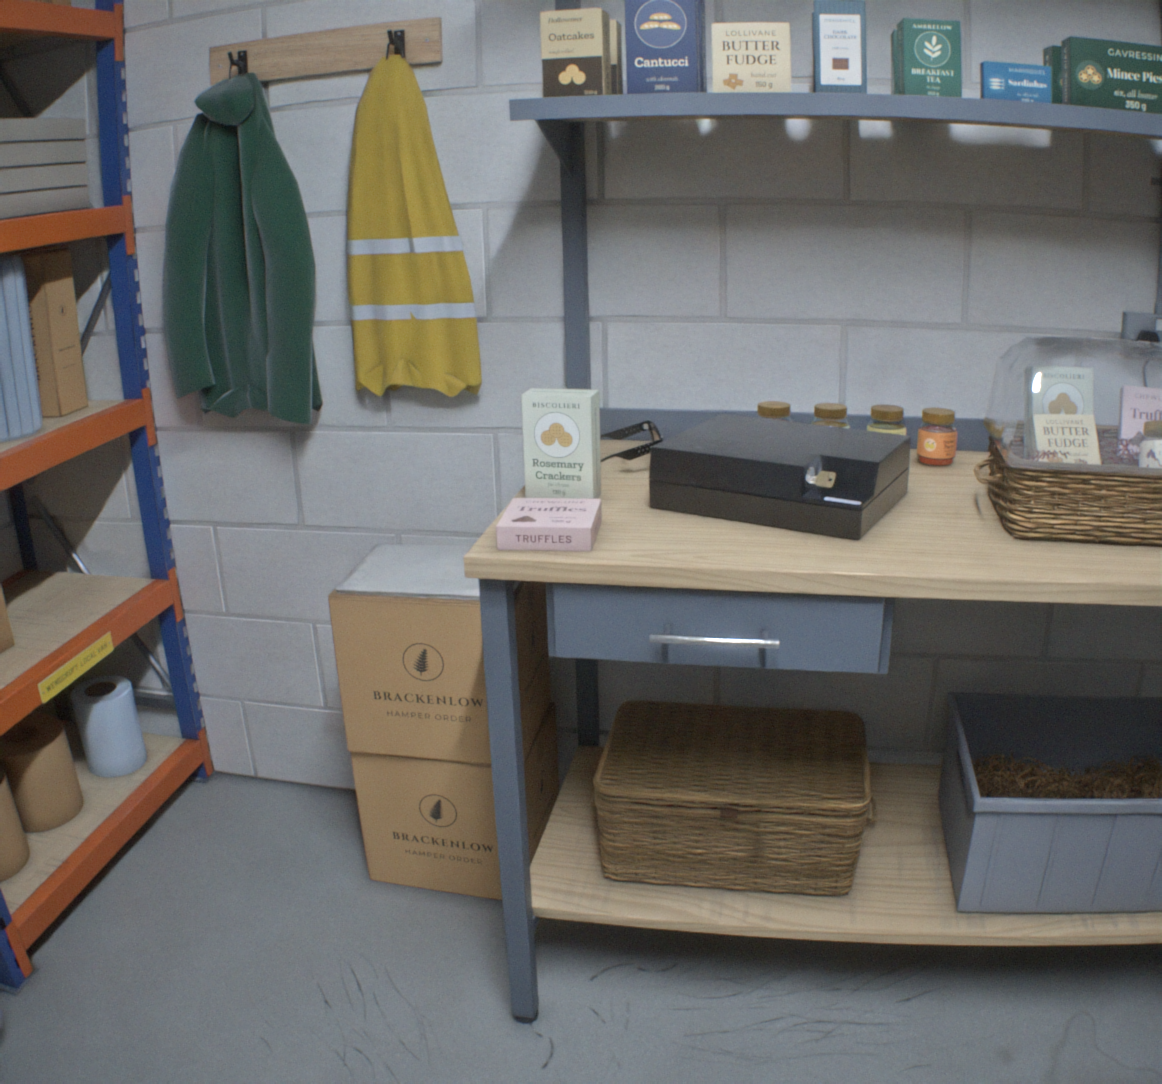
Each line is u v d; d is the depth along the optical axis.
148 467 2.252
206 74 1.970
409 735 1.979
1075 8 1.615
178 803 2.415
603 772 1.762
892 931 1.617
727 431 1.652
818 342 1.922
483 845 2.038
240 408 2.118
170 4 1.933
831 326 1.907
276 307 1.962
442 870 2.085
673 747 1.835
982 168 1.754
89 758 2.296
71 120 1.910
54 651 1.965
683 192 1.879
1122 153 1.685
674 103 1.495
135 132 2.039
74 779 2.147
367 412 2.147
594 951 1.922
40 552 2.447
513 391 2.071
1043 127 1.602
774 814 1.675
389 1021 1.742
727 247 1.897
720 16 1.759
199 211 1.949
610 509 1.601
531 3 1.811
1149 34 1.597
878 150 1.783
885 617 1.370
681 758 1.803
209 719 2.502
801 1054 1.634
